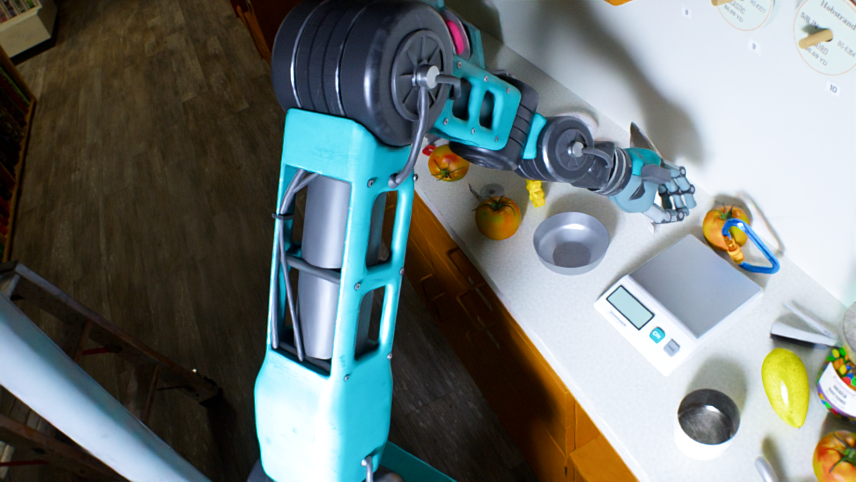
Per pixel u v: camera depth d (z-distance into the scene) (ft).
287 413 1.452
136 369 5.580
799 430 2.072
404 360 6.263
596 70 3.453
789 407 2.030
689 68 2.695
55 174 10.497
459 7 4.839
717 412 2.197
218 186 9.051
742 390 2.241
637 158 2.239
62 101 12.828
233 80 11.453
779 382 2.051
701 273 2.533
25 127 11.845
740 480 2.001
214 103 10.956
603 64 3.355
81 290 8.017
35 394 1.364
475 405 5.747
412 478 2.320
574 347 2.548
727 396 2.097
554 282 2.810
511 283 2.856
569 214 2.928
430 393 5.933
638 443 2.192
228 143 9.852
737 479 2.006
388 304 1.509
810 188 2.313
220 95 11.129
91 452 1.604
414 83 1.270
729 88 2.508
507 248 3.013
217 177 9.225
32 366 1.329
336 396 1.410
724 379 2.292
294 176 1.369
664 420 2.232
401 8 1.189
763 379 2.124
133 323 7.364
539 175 2.085
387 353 1.552
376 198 1.388
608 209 3.064
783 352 2.092
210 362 6.701
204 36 13.438
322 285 1.407
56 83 13.730
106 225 8.977
